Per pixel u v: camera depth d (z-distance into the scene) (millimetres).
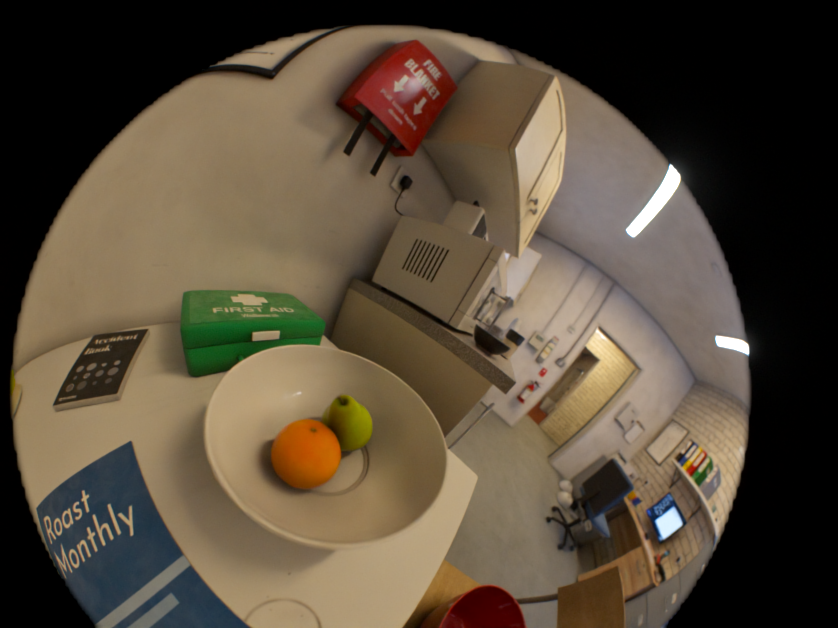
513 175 271
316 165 250
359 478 225
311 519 137
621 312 1205
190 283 262
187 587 60
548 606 541
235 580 90
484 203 498
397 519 142
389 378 286
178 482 122
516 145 166
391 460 240
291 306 362
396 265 521
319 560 139
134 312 189
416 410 263
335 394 287
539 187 365
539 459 2177
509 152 197
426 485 177
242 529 128
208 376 237
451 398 486
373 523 144
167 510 97
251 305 292
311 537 101
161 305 235
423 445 232
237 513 137
